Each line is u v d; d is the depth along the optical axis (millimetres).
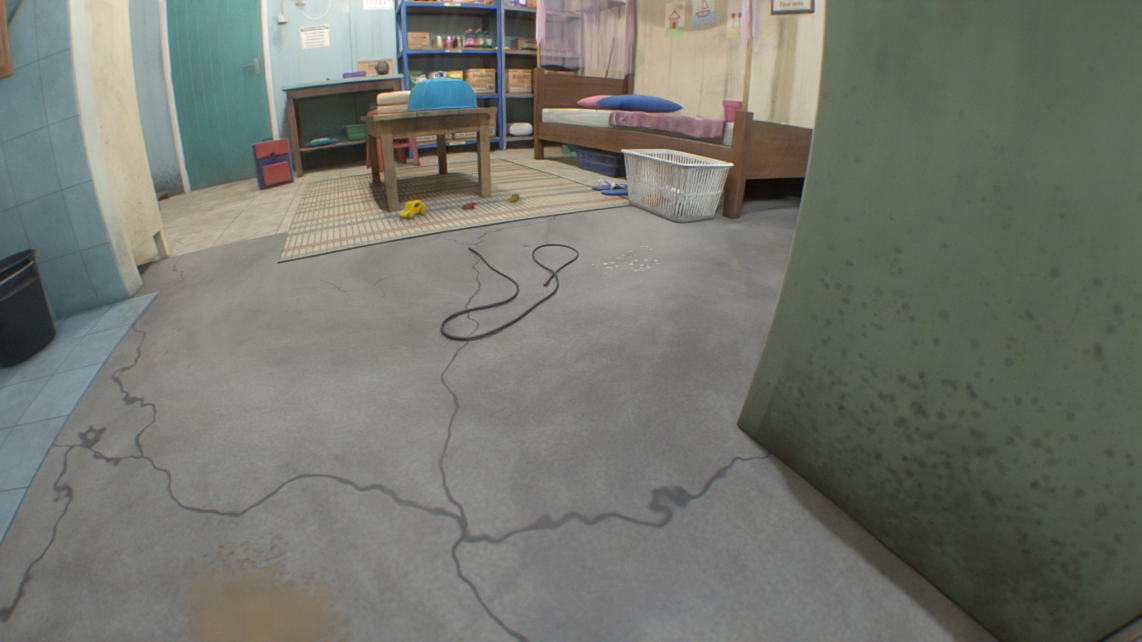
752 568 343
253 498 414
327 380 647
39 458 357
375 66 2957
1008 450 203
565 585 349
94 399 520
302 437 522
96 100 744
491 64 3683
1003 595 177
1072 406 148
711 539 384
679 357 712
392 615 311
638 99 2339
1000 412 214
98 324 770
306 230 1477
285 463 474
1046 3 112
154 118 2421
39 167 626
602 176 2402
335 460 490
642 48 2955
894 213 298
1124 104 84
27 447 365
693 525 404
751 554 358
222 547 341
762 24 1968
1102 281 124
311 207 1832
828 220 367
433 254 1195
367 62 2916
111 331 743
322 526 395
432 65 3436
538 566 369
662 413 581
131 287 932
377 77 2793
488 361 710
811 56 1766
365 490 450
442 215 1583
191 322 810
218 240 1424
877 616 254
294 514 404
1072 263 148
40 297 635
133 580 266
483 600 333
